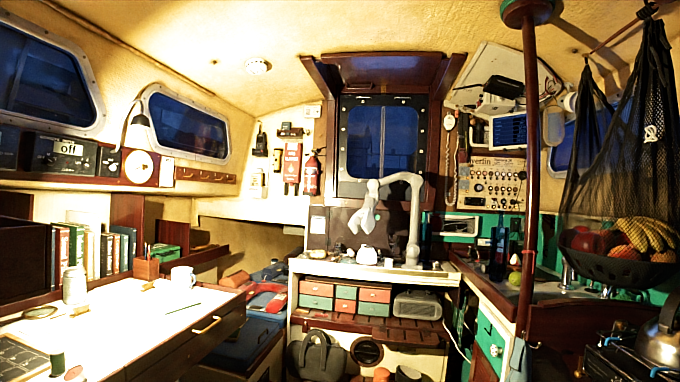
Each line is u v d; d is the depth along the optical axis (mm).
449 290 1467
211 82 1266
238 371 1063
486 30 882
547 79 986
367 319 1407
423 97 1692
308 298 1513
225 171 1649
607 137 599
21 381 410
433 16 873
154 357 567
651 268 504
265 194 1791
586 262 622
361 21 951
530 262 667
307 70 1318
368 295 1452
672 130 495
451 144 1614
